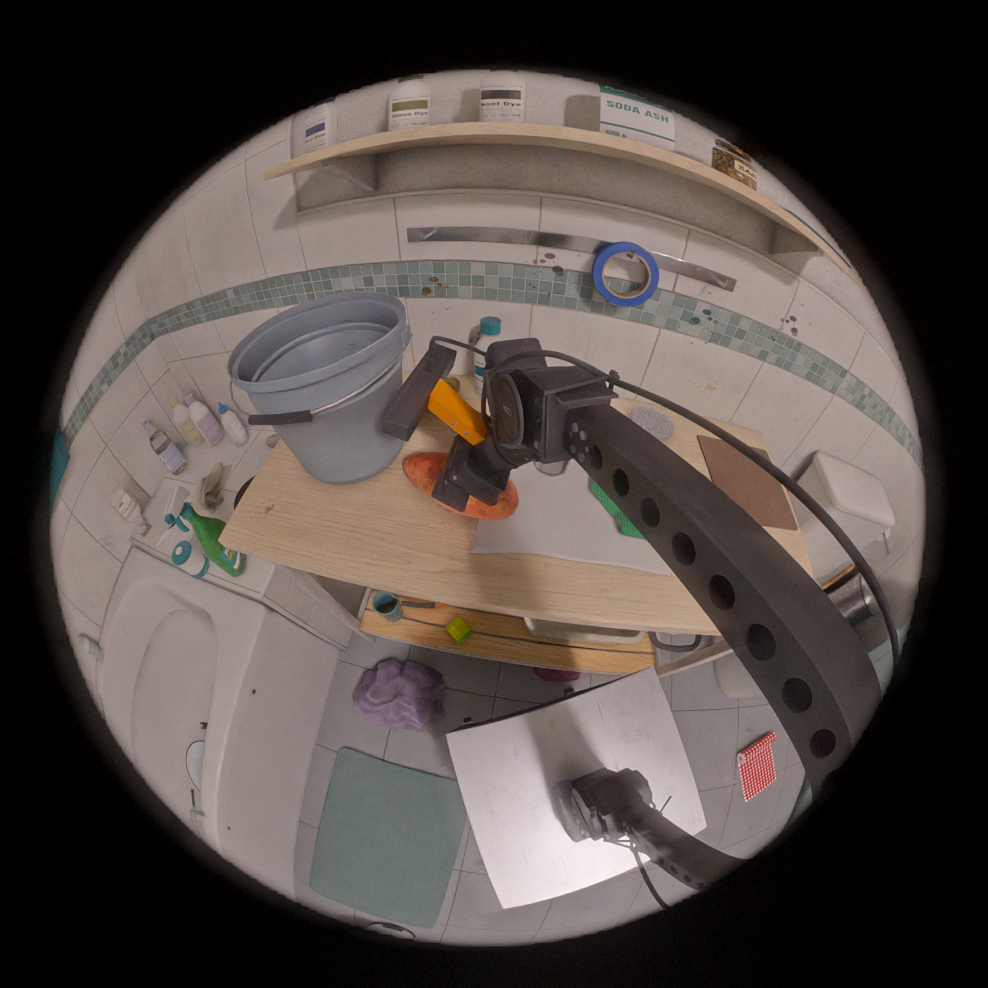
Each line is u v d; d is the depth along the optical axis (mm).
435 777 889
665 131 191
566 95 220
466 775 437
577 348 627
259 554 469
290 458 580
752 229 331
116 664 549
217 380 824
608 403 226
